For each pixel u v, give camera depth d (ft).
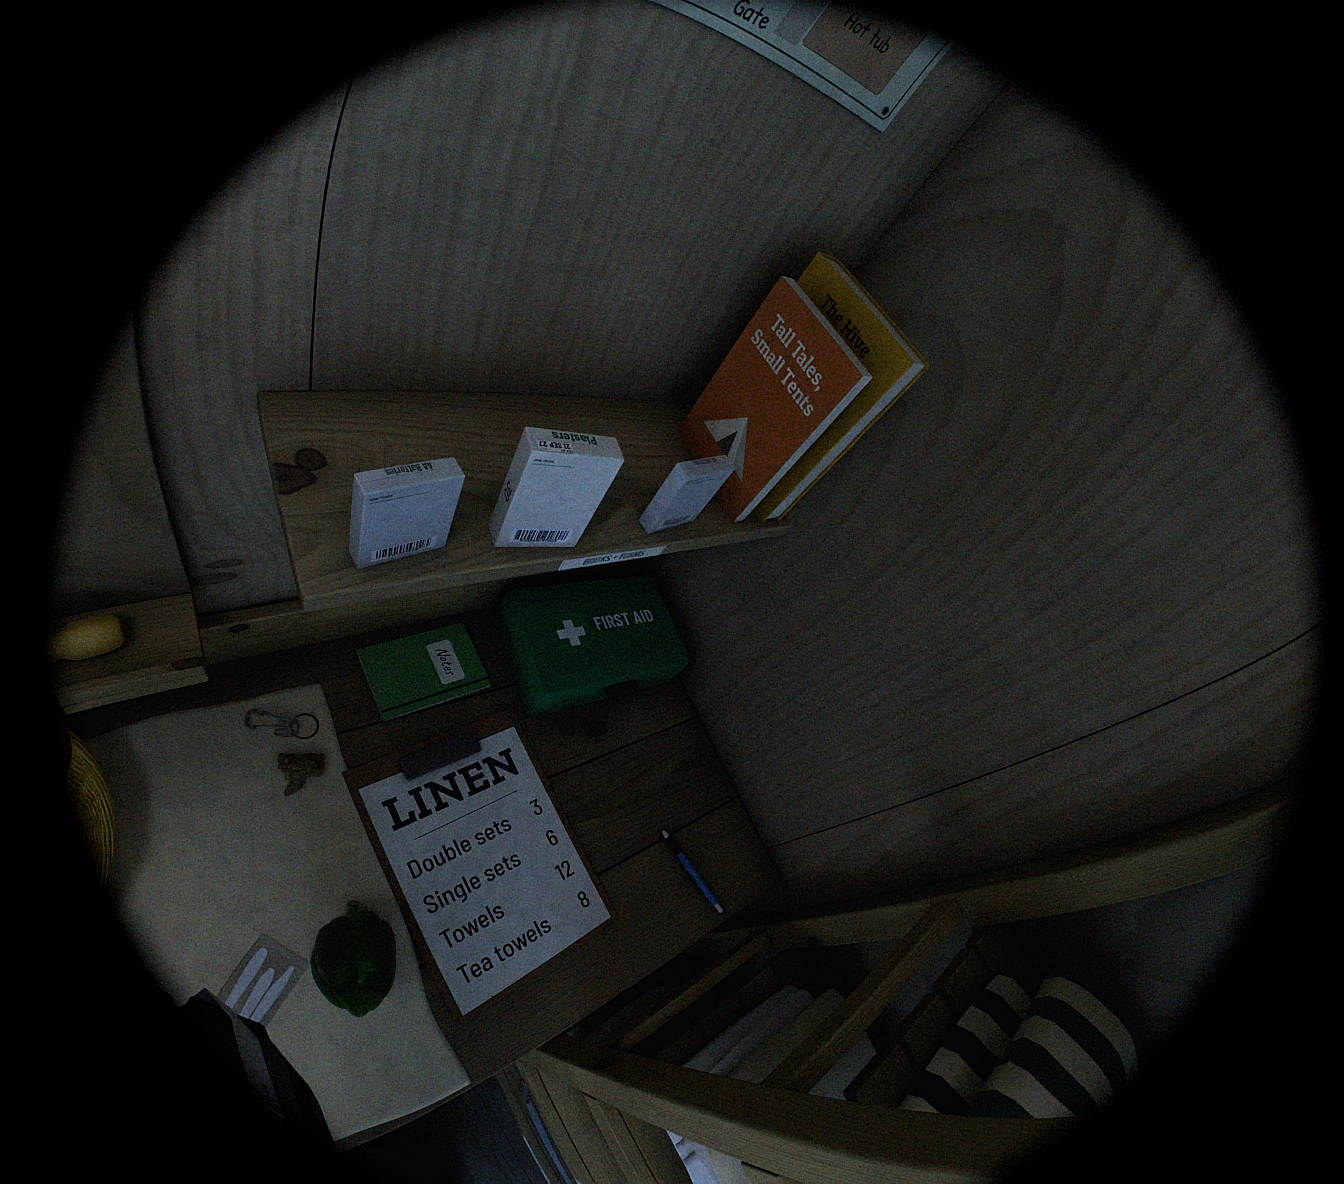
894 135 1.435
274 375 1.260
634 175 1.255
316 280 1.124
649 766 2.794
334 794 2.050
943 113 1.411
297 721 2.104
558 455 1.189
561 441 1.206
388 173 0.997
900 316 1.825
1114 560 1.503
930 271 1.712
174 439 1.244
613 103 1.074
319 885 1.877
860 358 1.590
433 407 1.527
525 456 1.182
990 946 1.823
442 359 1.481
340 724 2.186
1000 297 1.575
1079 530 1.559
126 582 1.475
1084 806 1.683
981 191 1.527
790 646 2.504
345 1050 1.659
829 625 2.320
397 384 1.478
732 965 2.614
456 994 1.910
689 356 1.946
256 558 1.772
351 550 1.180
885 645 2.141
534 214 1.235
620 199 1.299
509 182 1.138
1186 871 1.342
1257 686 1.268
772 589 2.516
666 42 0.988
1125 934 1.624
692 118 1.179
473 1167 3.590
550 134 1.081
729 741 2.956
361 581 1.185
